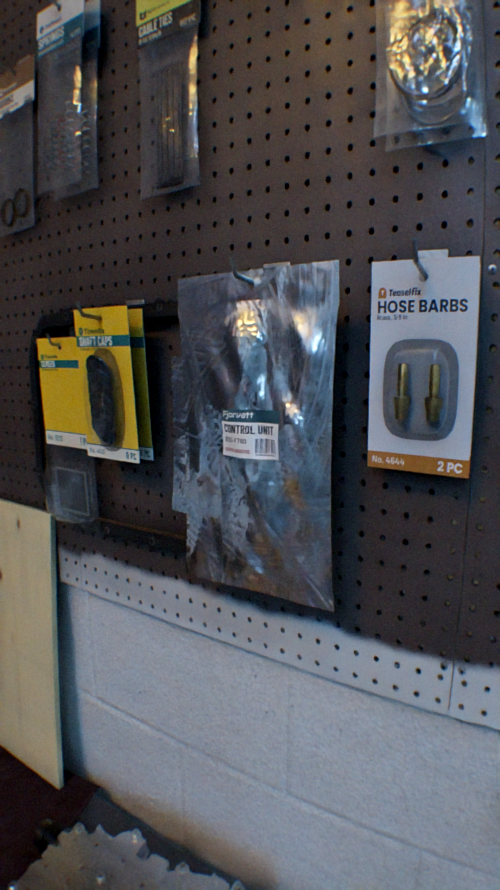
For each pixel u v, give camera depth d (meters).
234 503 0.532
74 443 0.712
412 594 0.515
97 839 0.645
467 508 0.475
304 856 0.664
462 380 0.423
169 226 0.609
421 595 0.510
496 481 0.457
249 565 0.528
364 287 0.497
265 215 0.541
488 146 0.419
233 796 0.717
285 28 0.498
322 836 0.643
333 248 0.507
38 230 0.736
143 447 0.642
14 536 0.850
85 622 0.837
